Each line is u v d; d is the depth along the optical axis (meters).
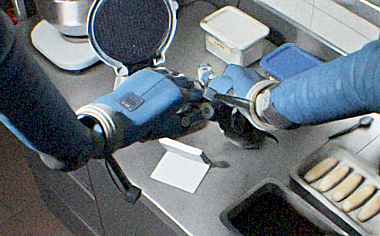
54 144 0.801
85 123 0.978
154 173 1.350
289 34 1.593
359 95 0.714
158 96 1.021
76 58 1.522
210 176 1.358
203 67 1.220
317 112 0.841
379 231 1.295
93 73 1.542
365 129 1.480
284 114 0.926
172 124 1.034
